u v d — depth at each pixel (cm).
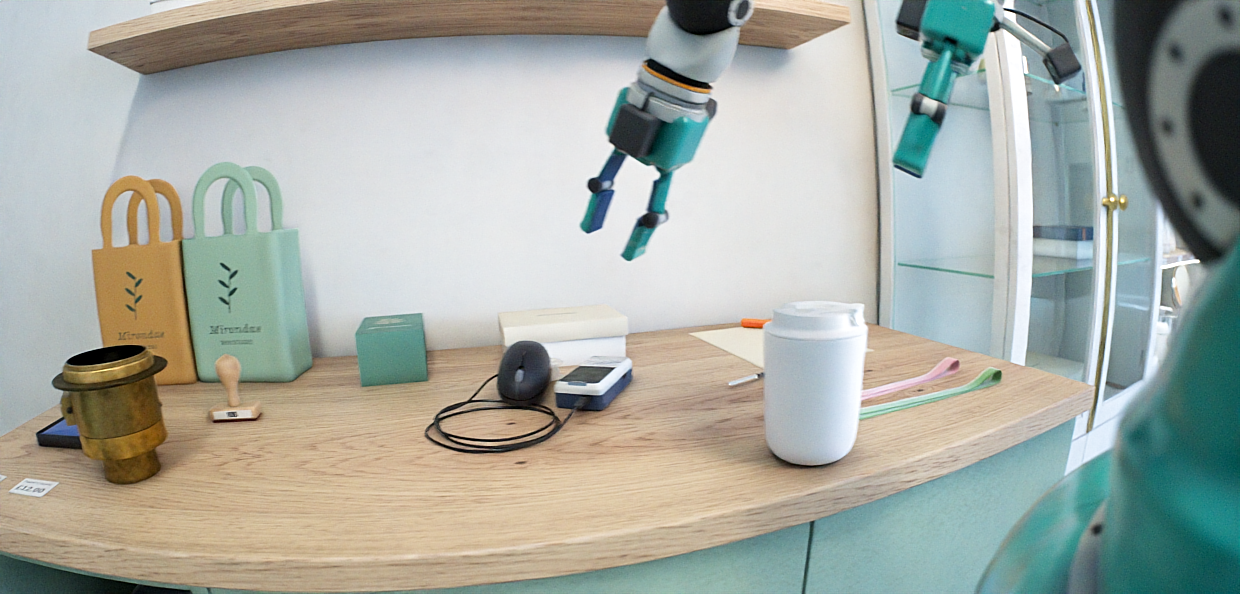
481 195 90.6
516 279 93.5
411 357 71.1
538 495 41.4
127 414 35.2
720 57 42.7
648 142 45.6
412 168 87.2
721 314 103.6
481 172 90.2
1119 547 9.3
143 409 37.0
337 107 82.8
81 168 69.6
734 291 103.8
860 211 109.6
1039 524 19.4
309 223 83.6
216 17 58.7
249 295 68.2
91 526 27.5
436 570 32.8
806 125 104.5
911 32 38.2
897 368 67.6
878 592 46.1
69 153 68.3
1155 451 8.0
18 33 59.7
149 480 37.1
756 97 101.3
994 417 47.8
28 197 65.8
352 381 71.5
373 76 83.8
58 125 66.7
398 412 59.9
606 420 57.2
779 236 105.2
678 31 43.6
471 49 87.5
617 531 36.0
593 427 55.4
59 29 63.6
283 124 80.6
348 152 84.2
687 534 37.1
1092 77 79.7
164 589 58.1
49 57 63.8
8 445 35.7
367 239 86.5
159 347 64.6
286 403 61.4
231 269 67.3
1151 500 7.6
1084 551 13.2
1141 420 9.0
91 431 32.8
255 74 78.2
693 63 42.7
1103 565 10.4
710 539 37.7
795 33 90.9
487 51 88.2
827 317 41.3
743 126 101.1
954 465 43.9
